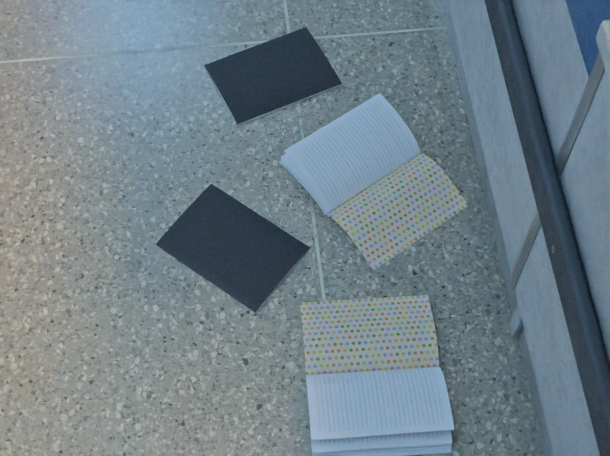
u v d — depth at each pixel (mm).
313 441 1591
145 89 1941
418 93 1945
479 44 1662
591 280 1234
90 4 2039
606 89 1132
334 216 1795
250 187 1840
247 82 1940
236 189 1838
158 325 1709
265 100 1923
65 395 1648
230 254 1765
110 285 1743
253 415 1636
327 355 1667
